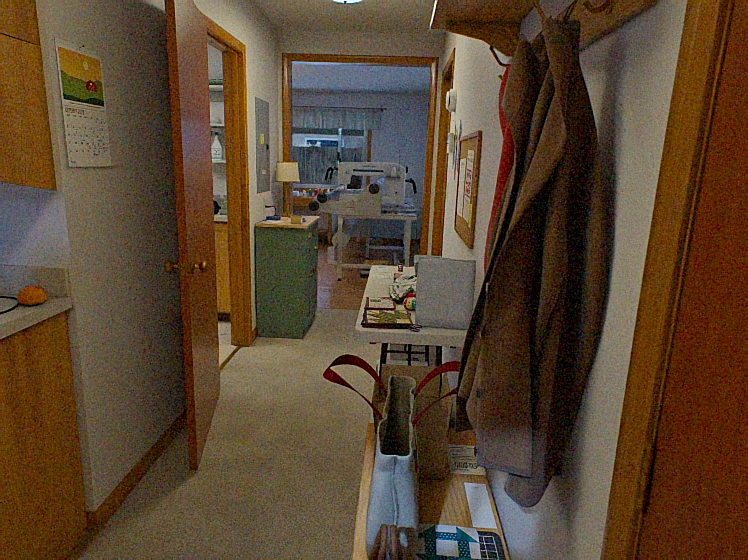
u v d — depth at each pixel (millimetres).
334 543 1928
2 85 1434
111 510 2037
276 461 2430
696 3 562
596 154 780
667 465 605
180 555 1850
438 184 4379
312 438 2637
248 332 3843
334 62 4402
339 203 5820
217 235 4187
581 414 877
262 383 3254
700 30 557
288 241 3897
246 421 2785
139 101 2131
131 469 2198
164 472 2322
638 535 666
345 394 3140
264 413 2877
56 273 1717
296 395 3106
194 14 2298
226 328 4260
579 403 879
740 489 481
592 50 904
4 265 1722
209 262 2680
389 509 1114
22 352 1552
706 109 553
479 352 938
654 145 668
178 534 1950
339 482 2288
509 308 840
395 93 8291
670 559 592
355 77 6803
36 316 1587
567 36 763
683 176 582
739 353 489
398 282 2687
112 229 1969
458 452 1709
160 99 2314
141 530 1966
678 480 581
